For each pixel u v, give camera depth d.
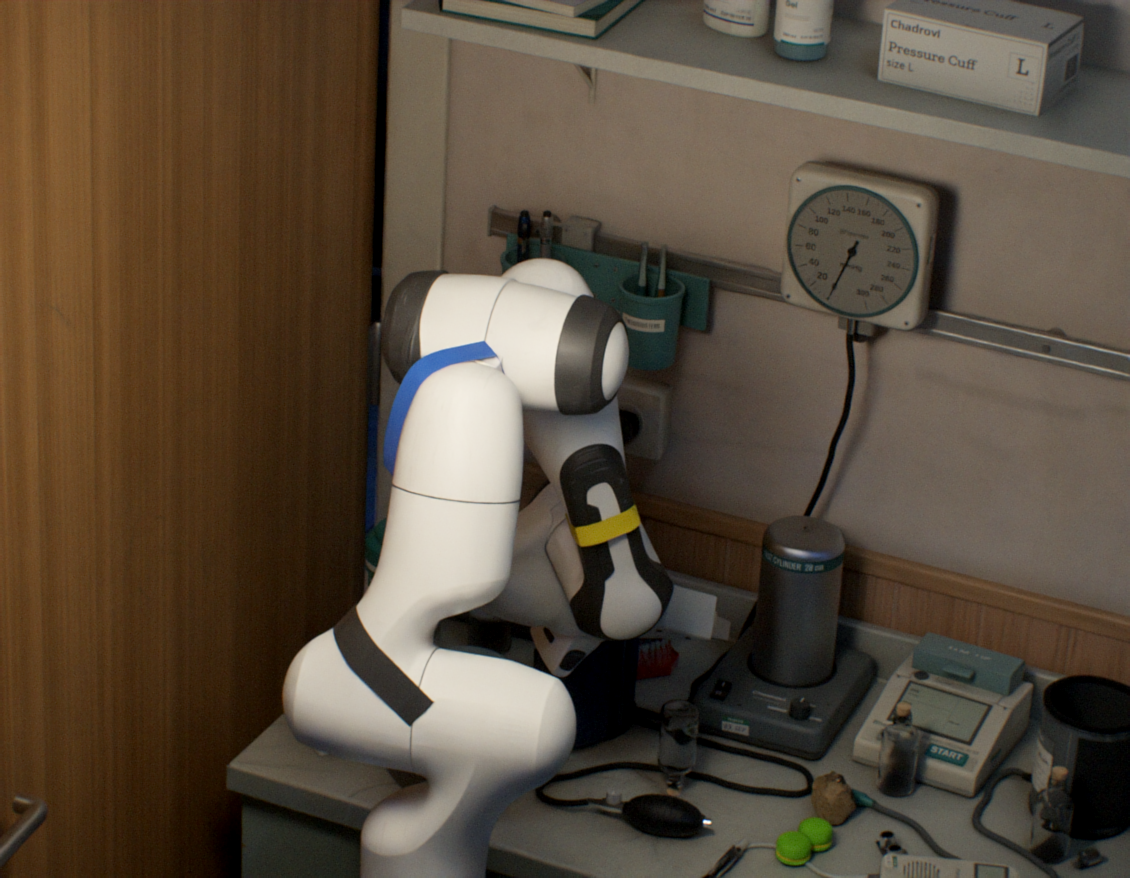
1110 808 3.383
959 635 3.627
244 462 3.520
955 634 3.629
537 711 2.794
